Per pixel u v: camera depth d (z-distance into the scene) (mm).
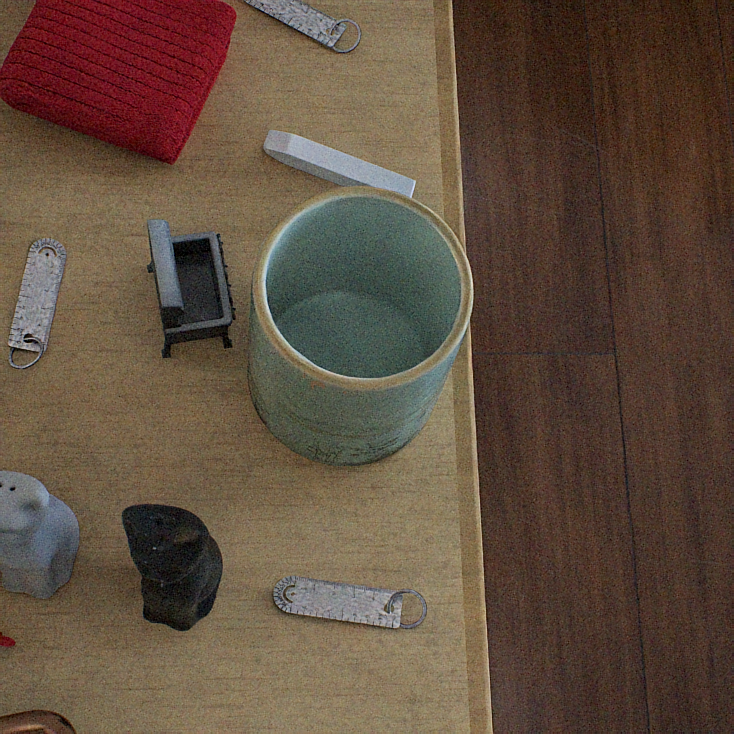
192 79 809
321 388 668
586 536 1529
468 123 1675
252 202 823
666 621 1507
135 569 749
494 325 1596
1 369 776
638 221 1656
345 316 793
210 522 761
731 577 1530
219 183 824
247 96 844
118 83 801
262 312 666
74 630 736
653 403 1585
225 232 815
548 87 1701
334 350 786
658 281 1634
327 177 828
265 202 823
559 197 1656
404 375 663
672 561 1529
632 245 1645
